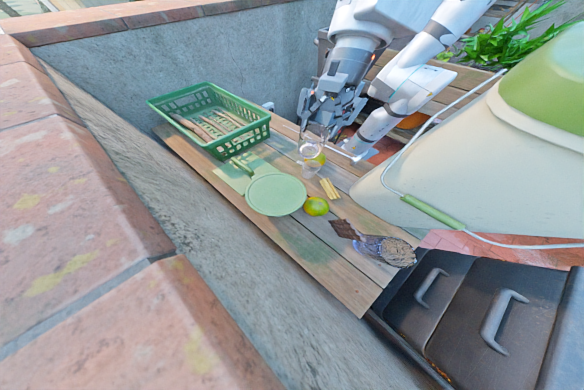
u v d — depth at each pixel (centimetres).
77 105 24.4
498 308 25.2
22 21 35.6
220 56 57.5
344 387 12.0
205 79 60.7
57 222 9.7
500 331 24.8
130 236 9.2
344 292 31.1
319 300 29.5
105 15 37.9
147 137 50.8
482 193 16.5
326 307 28.7
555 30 57.8
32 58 27.9
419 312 35.1
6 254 8.7
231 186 44.1
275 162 49.6
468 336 26.7
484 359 23.5
